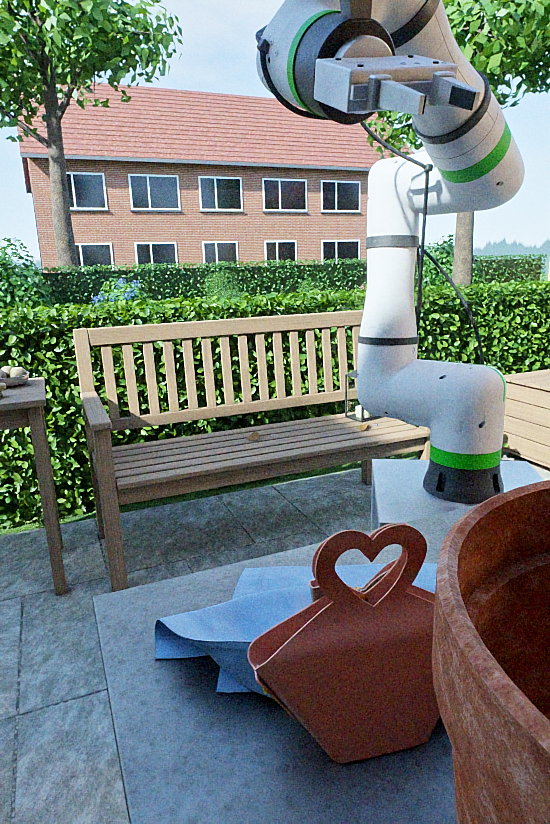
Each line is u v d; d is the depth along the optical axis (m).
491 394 0.991
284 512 2.571
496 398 0.998
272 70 0.647
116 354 2.519
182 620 0.370
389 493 1.092
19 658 1.643
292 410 3.028
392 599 0.285
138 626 0.399
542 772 0.105
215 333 2.402
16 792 1.210
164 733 0.305
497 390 0.995
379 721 0.284
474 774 0.128
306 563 0.477
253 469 2.059
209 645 0.328
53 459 2.514
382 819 0.253
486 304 3.339
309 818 0.255
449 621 0.141
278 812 0.258
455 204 0.980
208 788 0.272
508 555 0.220
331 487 2.845
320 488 2.837
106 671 0.355
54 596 1.954
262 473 2.077
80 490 2.634
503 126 0.848
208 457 2.083
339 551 0.271
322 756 0.287
